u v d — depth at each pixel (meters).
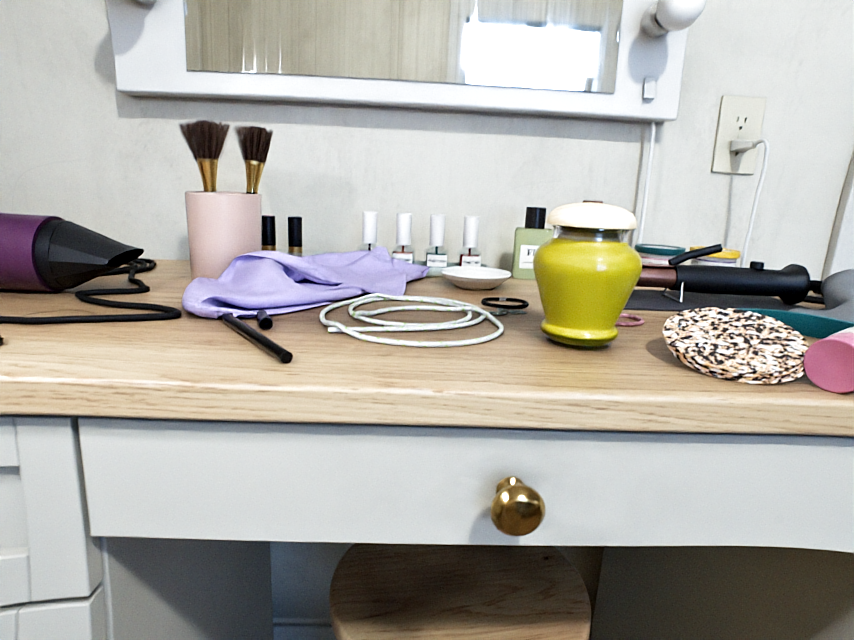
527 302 0.594
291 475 0.358
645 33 0.769
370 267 0.728
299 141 0.829
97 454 0.350
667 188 0.867
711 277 0.641
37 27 0.780
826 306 0.599
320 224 0.859
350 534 0.370
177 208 0.845
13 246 0.512
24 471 0.350
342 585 0.612
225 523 0.365
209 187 0.612
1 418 0.342
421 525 0.371
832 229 0.893
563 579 0.638
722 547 0.594
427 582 0.627
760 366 0.375
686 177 0.864
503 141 0.841
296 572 1.006
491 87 0.779
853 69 0.837
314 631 1.025
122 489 0.356
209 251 0.626
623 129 0.843
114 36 0.744
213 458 0.353
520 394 0.341
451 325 0.481
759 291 0.650
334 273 0.635
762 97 0.835
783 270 0.658
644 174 0.861
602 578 0.938
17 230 0.516
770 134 0.853
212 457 0.353
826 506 0.380
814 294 0.770
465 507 0.369
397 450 0.357
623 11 0.762
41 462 0.349
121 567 0.411
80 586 0.372
